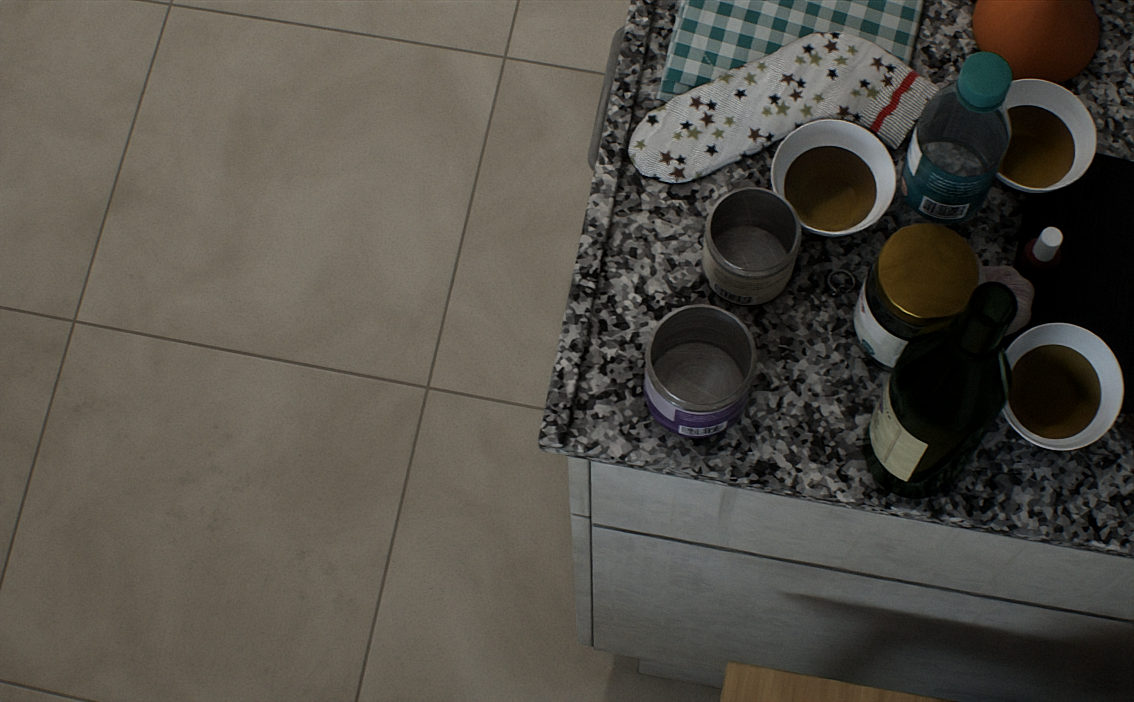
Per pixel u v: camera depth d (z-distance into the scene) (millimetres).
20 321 2340
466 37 2458
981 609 1575
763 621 1782
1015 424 1321
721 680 2123
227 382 2310
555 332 2324
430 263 2356
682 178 1420
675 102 1437
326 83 2440
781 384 1374
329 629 2209
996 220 1413
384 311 2336
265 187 2393
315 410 2296
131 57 2458
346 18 2470
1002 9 1436
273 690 2186
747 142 1427
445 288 2345
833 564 1525
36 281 2358
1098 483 1345
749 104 1431
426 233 2369
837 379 1374
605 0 2472
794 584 1617
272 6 2479
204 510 2258
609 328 1390
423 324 2330
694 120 1433
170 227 2378
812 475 1351
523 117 2419
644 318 1392
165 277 2356
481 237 2366
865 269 1401
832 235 1362
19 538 2249
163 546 2244
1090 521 1336
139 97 2439
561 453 1374
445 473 2268
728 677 1584
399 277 2350
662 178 1423
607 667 2189
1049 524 1336
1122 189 1416
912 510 1342
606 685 2182
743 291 1359
